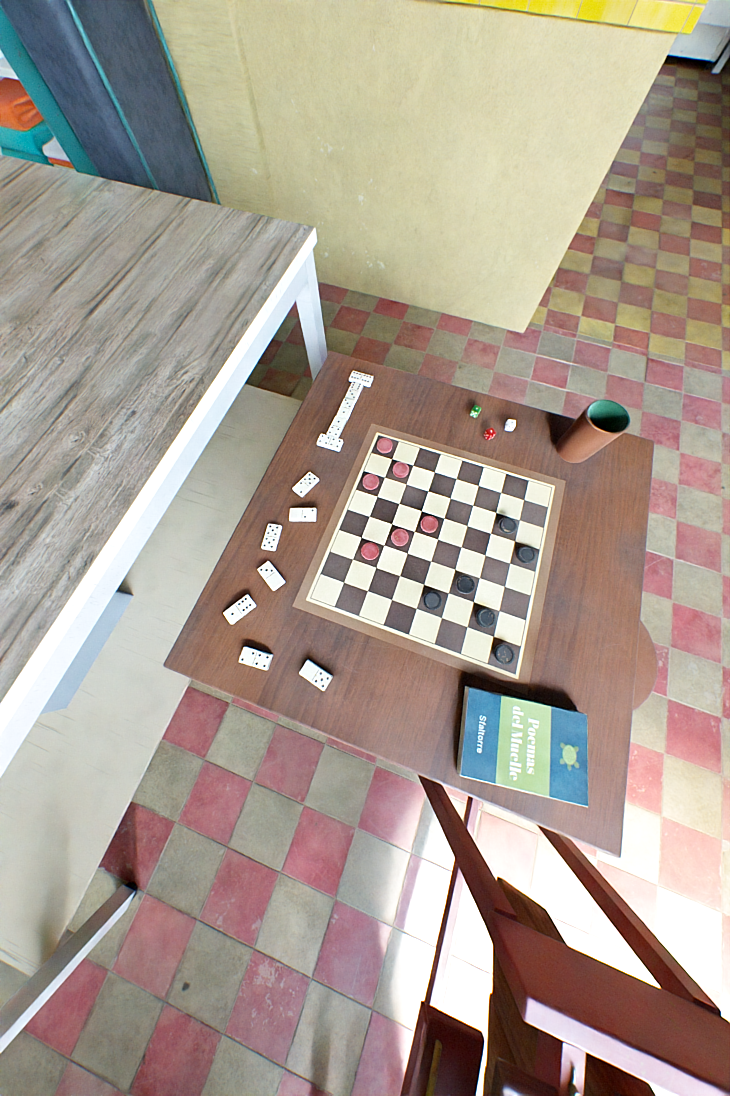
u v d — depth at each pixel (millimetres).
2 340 560
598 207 1998
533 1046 412
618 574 490
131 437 494
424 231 1398
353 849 960
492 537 509
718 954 884
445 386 609
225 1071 814
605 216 1968
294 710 429
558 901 921
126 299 594
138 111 1037
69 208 685
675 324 1668
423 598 474
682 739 1053
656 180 2093
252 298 594
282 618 469
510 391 1525
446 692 436
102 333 566
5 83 1132
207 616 470
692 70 2598
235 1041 831
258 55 1105
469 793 399
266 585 485
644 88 914
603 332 1650
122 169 1104
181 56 1146
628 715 427
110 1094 801
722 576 1232
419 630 463
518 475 546
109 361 544
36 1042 830
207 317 578
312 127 1222
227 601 477
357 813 989
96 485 467
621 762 410
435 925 904
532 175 1140
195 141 1359
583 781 388
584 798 382
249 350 606
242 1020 843
